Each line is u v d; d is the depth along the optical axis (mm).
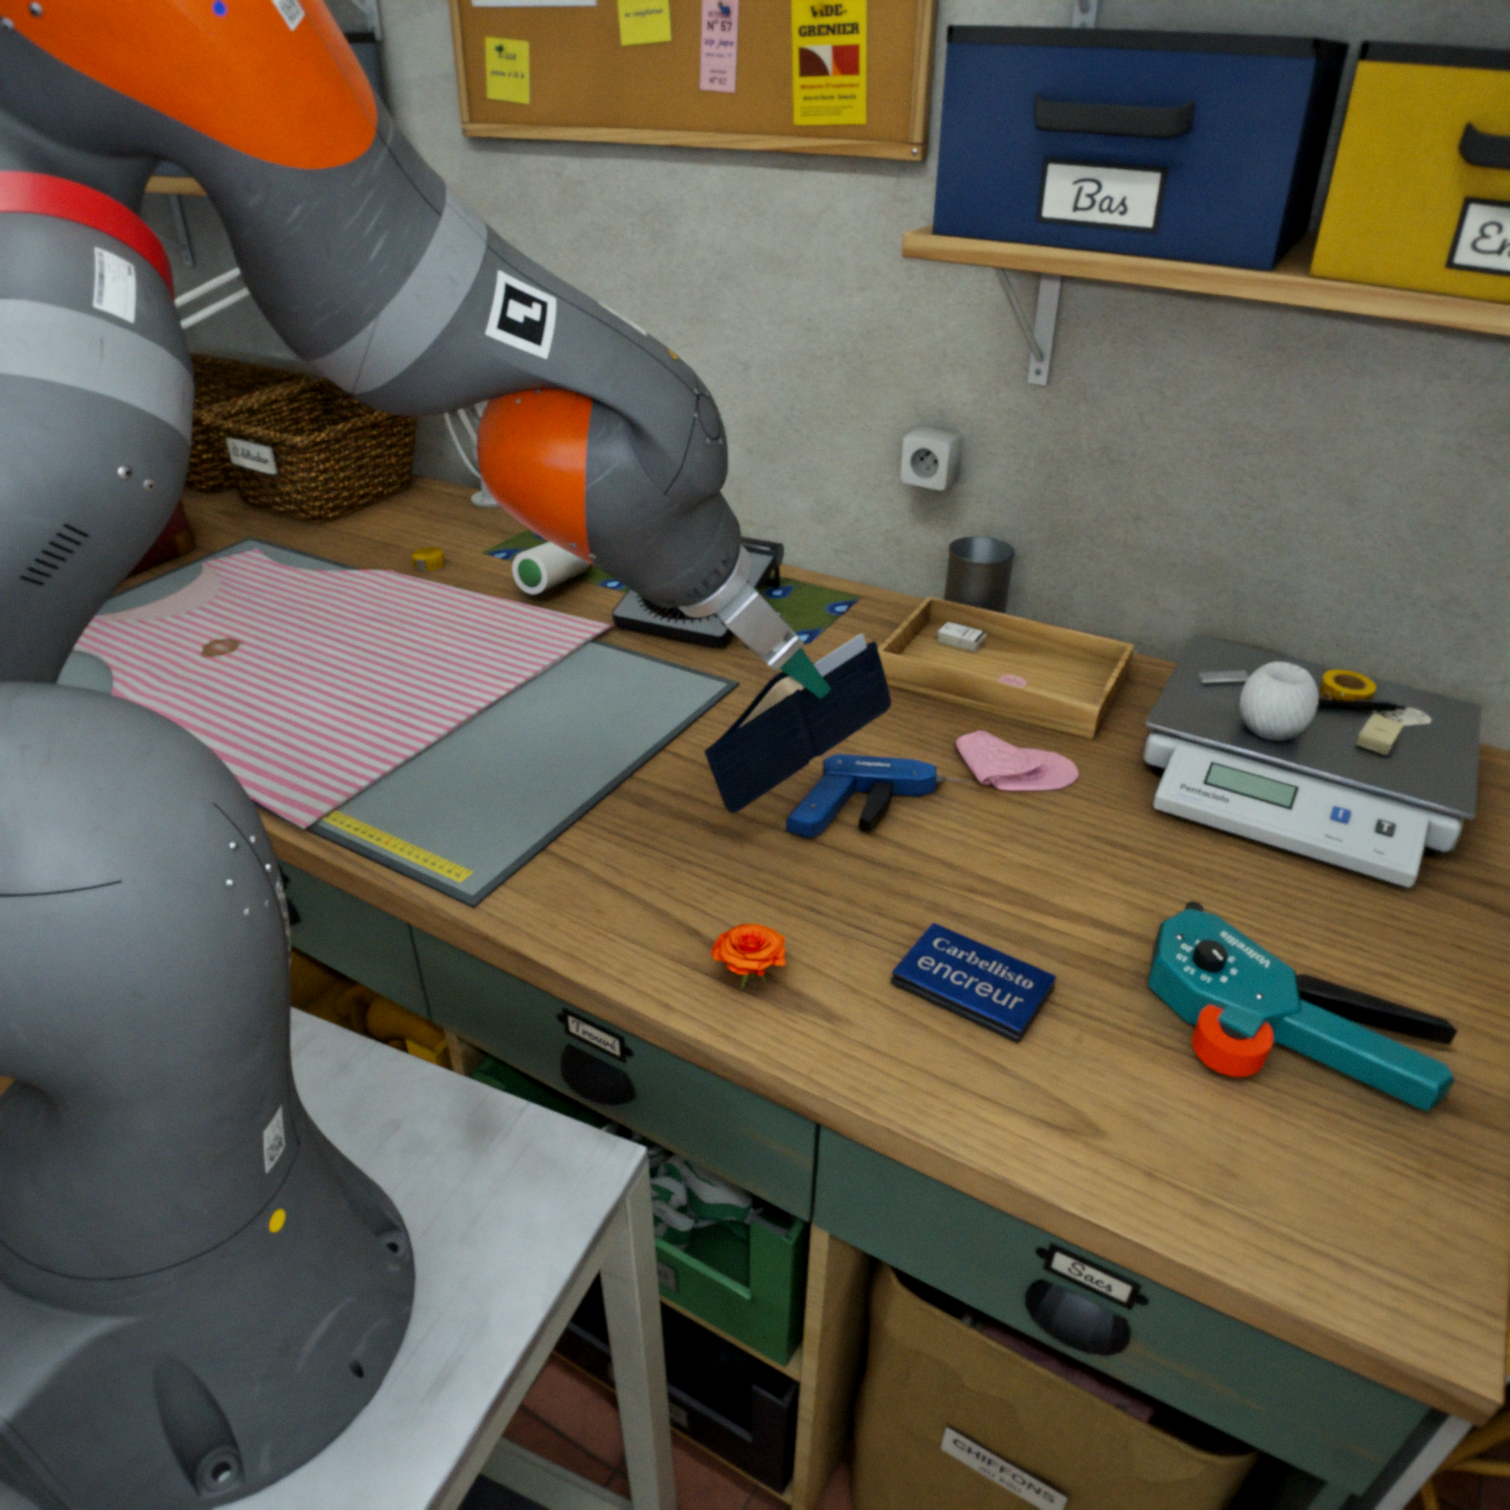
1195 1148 759
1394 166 805
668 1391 1288
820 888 991
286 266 574
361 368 635
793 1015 864
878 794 1078
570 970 904
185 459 515
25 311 440
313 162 536
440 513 1733
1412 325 1087
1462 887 991
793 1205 925
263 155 520
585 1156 780
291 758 1146
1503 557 1142
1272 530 1256
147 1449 553
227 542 1641
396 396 656
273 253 568
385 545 1628
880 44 1209
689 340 1539
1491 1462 1206
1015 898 980
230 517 1724
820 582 1524
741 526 1646
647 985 891
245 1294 562
